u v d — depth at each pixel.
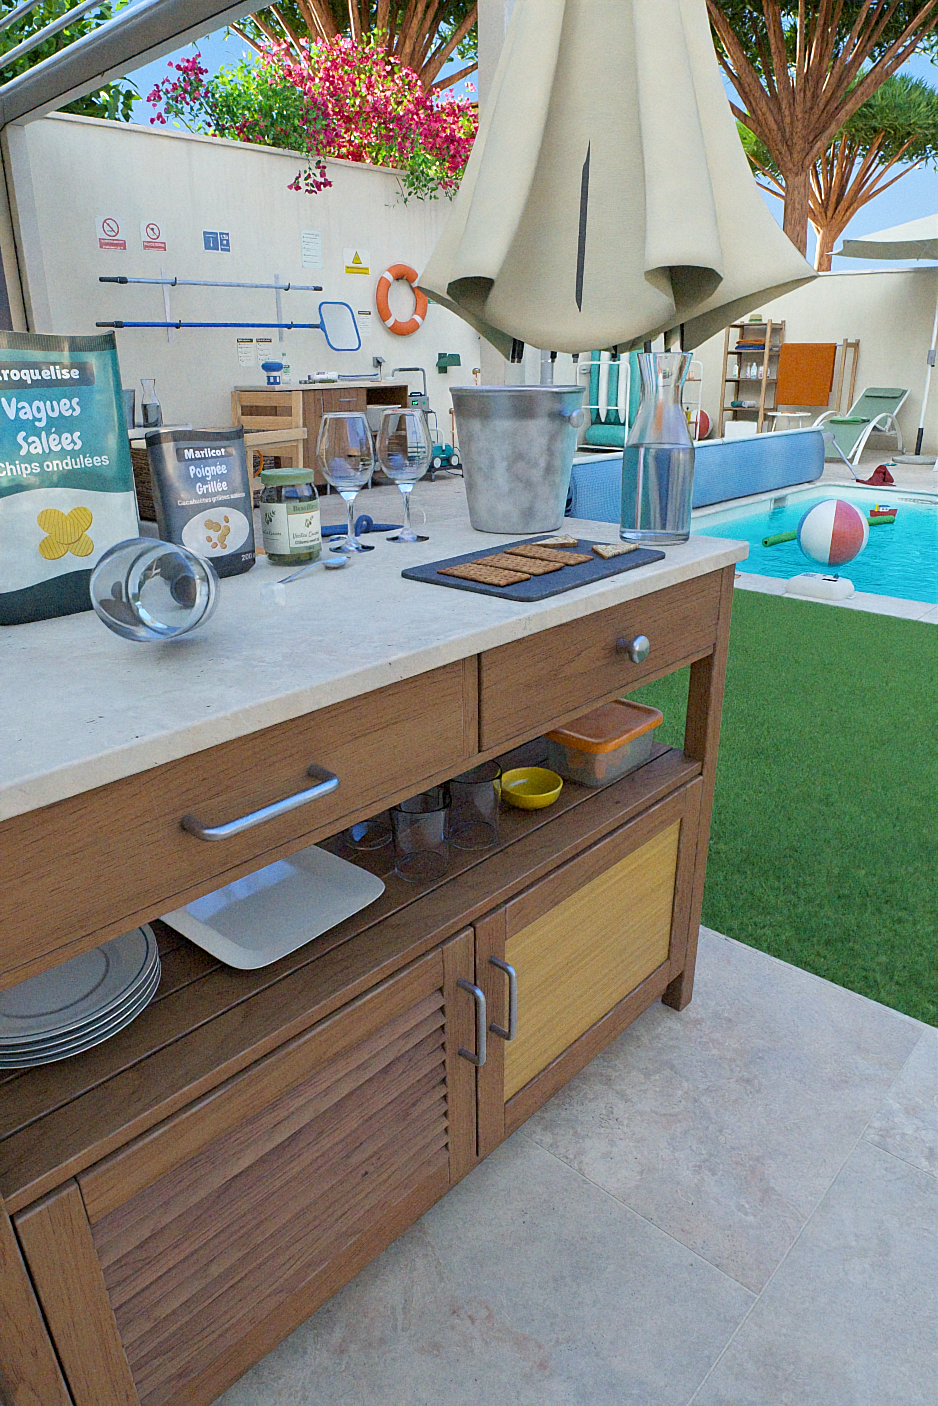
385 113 6.932
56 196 5.645
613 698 1.087
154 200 6.119
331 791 0.716
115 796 0.616
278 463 6.826
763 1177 1.180
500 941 1.024
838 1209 1.130
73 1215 0.671
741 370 11.414
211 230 6.479
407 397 7.604
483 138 2.173
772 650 3.329
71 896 0.609
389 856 1.081
